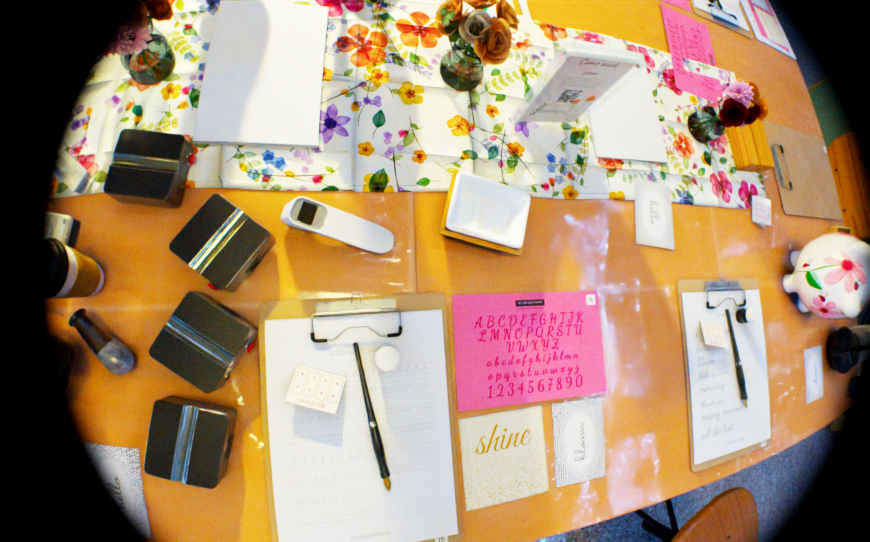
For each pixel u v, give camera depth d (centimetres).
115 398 38.2
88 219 40.3
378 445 44.4
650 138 67.0
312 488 42.6
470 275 53.3
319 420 44.2
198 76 46.9
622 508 54.0
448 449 47.9
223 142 46.2
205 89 46.3
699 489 146.9
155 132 41.1
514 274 55.2
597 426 54.8
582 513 52.1
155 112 44.5
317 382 44.3
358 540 42.9
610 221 61.8
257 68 48.8
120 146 39.6
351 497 43.6
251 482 41.2
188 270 43.2
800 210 78.9
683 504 143.5
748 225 72.2
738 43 84.2
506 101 59.8
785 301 72.3
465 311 52.1
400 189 52.3
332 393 44.3
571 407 54.1
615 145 64.2
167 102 45.2
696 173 69.7
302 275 47.0
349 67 53.3
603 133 63.8
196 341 39.5
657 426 58.0
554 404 53.5
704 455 59.2
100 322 39.1
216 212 42.0
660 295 62.3
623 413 56.6
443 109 56.4
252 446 42.0
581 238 59.6
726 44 82.2
